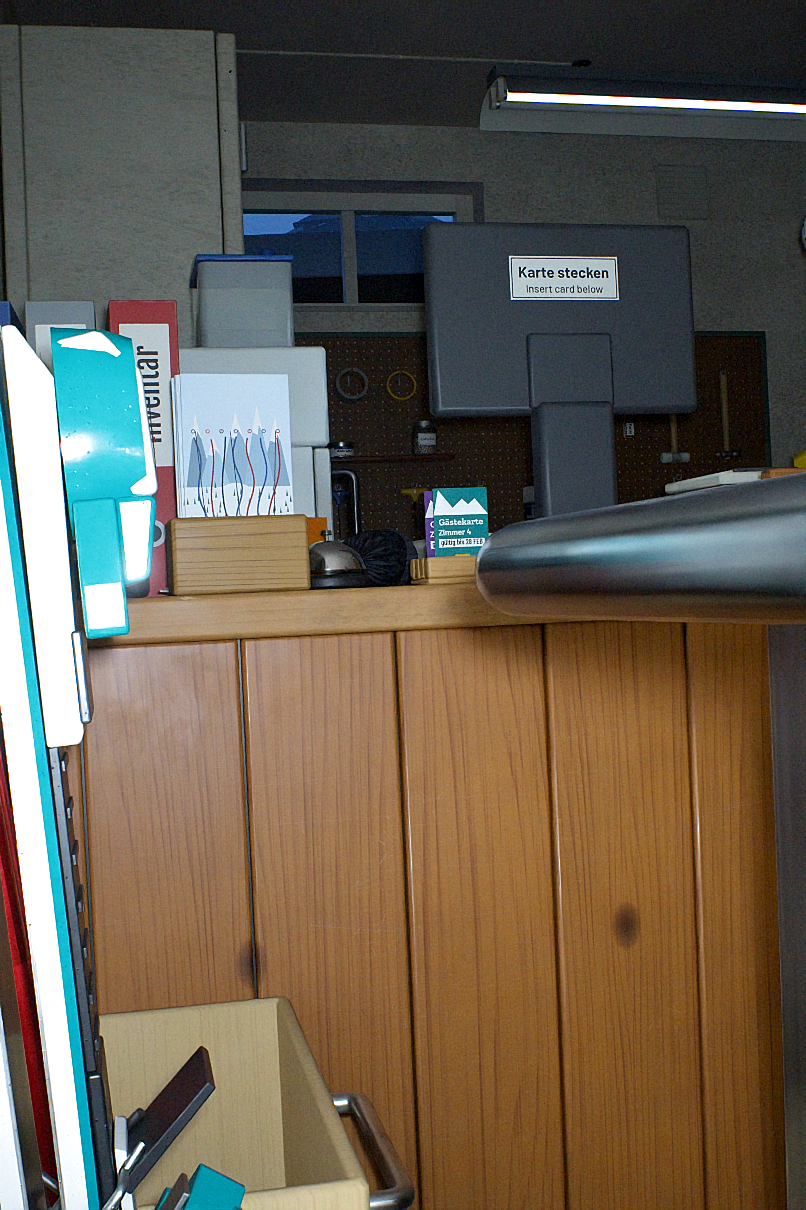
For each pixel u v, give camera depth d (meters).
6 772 0.954
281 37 3.363
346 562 1.367
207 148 2.515
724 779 1.314
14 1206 0.590
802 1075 0.506
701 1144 1.308
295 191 4.116
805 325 4.330
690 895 1.306
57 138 2.458
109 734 1.192
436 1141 1.253
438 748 1.255
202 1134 1.106
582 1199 1.282
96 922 1.189
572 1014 1.280
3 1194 0.590
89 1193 0.598
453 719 1.258
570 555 0.344
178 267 2.504
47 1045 0.594
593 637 1.286
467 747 1.260
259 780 1.220
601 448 1.520
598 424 1.519
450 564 1.271
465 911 1.260
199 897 1.208
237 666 1.217
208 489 1.227
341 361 3.985
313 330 3.998
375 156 4.038
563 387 1.524
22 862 0.592
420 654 1.251
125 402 0.609
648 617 0.320
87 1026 0.607
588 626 1.285
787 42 3.524
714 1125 1.311
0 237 2.429
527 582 0.378
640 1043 1.295
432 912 1.253
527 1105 1.272
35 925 0.593
